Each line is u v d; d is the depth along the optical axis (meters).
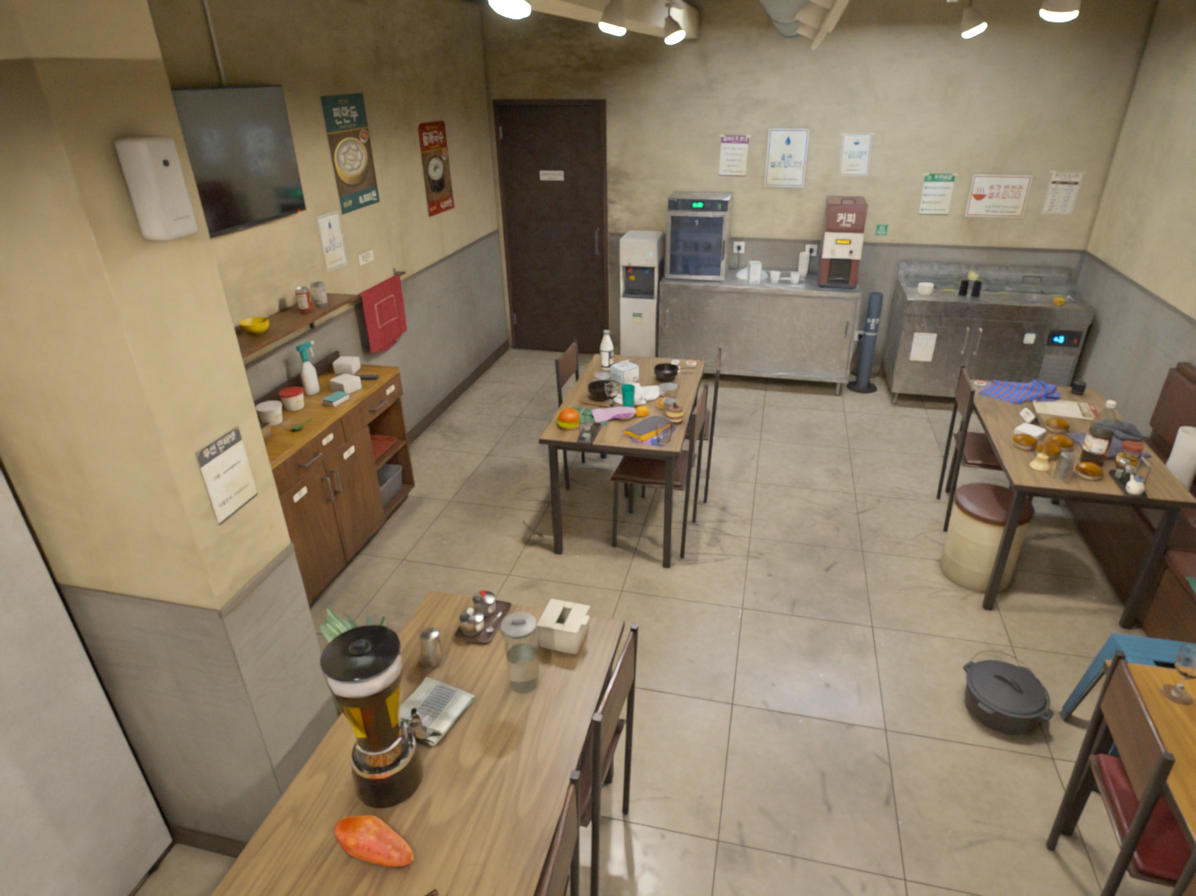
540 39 5.467
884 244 5.562
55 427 1.671
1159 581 3.197
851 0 4.915
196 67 2.945
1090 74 4.800
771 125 5.374
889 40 4.968
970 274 5.061
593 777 1.919
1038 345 5.031
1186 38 4.175
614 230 5.997
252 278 3.372
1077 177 5.080
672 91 5.422
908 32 4.923
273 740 2.099
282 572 2.066
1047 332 5.004
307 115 3.643
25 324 1.549
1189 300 3.888
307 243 3.738
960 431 4.093
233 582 1.878
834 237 5.171
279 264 3.545
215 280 1.721
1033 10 4.716
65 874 1.992
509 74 5.631
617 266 6.127
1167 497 2.975
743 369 5.721
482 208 5.851
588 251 6.125
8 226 1.441
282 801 1.777
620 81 5.472
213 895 1.575
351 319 4.186
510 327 6.620
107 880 2.130
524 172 5.946
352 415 3.588
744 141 5.464
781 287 5.388
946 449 4.159
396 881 1.598
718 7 5.110
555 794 1.786
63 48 1.314
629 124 5.596
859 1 4.907
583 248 6.123
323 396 3.642
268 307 3.497
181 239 1.613
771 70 5.212
